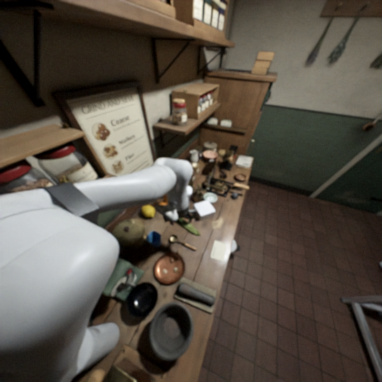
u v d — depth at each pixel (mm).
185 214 523
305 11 1115
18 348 69
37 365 107
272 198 2235
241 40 1351
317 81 1359
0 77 293
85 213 132
